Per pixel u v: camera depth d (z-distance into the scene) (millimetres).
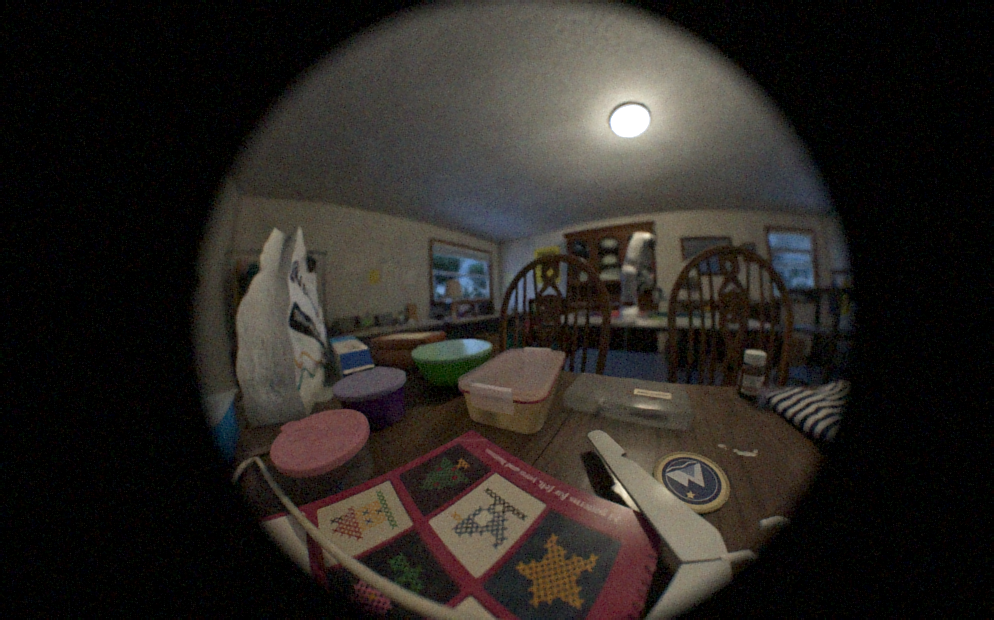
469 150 1238
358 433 134
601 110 820
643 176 1515
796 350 1142
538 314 724
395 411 240
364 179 1253
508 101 789
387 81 458
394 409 238
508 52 446
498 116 913
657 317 1316
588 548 69
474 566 60
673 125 781
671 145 987
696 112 590
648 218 2420
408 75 469
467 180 1678
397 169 1275
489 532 85
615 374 1609
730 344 407
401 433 219
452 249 3003
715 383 1090
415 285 2520
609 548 66
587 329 614
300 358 231
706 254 460
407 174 1385
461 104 770
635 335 2389
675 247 2269
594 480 148
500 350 806
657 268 2468
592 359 2100
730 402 207
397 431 222
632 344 2422
